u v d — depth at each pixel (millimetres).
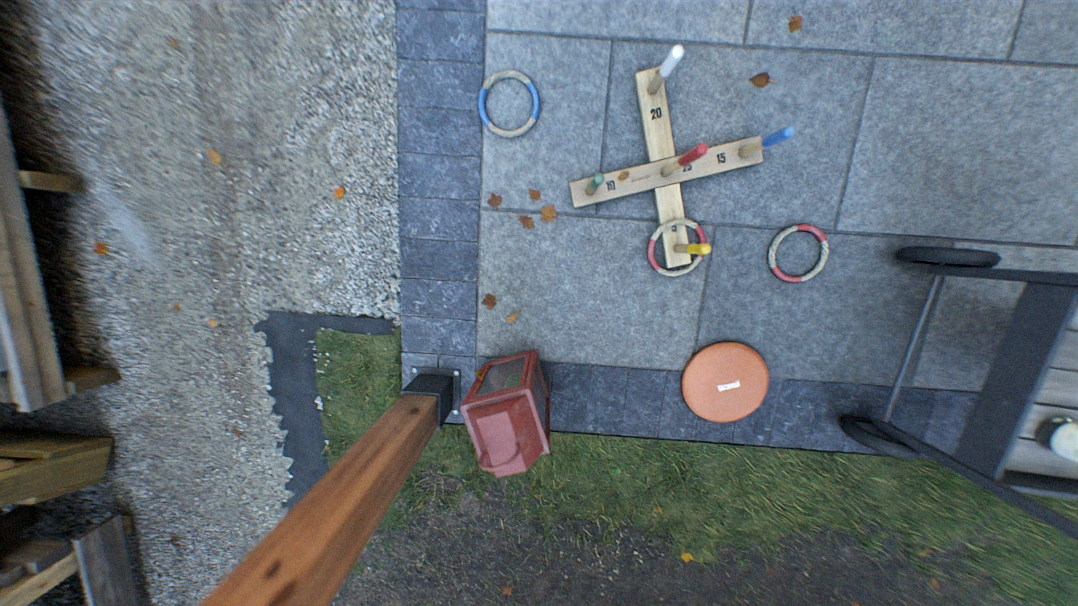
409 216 809
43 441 880
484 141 773
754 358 830
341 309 860
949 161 758
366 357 877
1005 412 596
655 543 969
